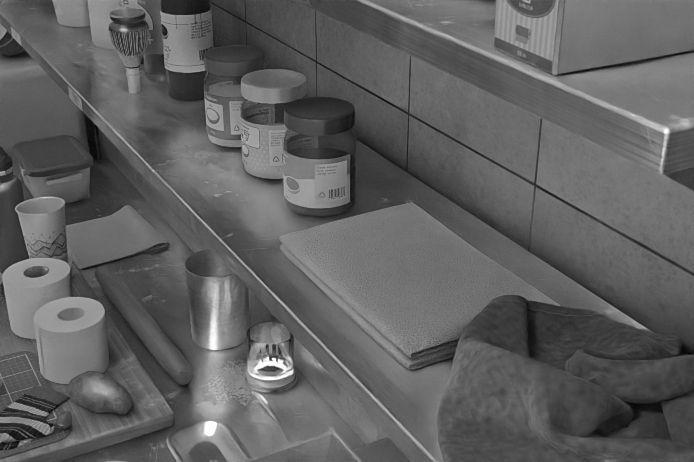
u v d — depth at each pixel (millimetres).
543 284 1012
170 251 2102
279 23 1533
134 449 1526
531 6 557
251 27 1630
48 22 1907
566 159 1006
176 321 1854
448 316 911
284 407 1620
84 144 2626
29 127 2525
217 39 1775
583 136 536
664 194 897
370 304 931
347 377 877
